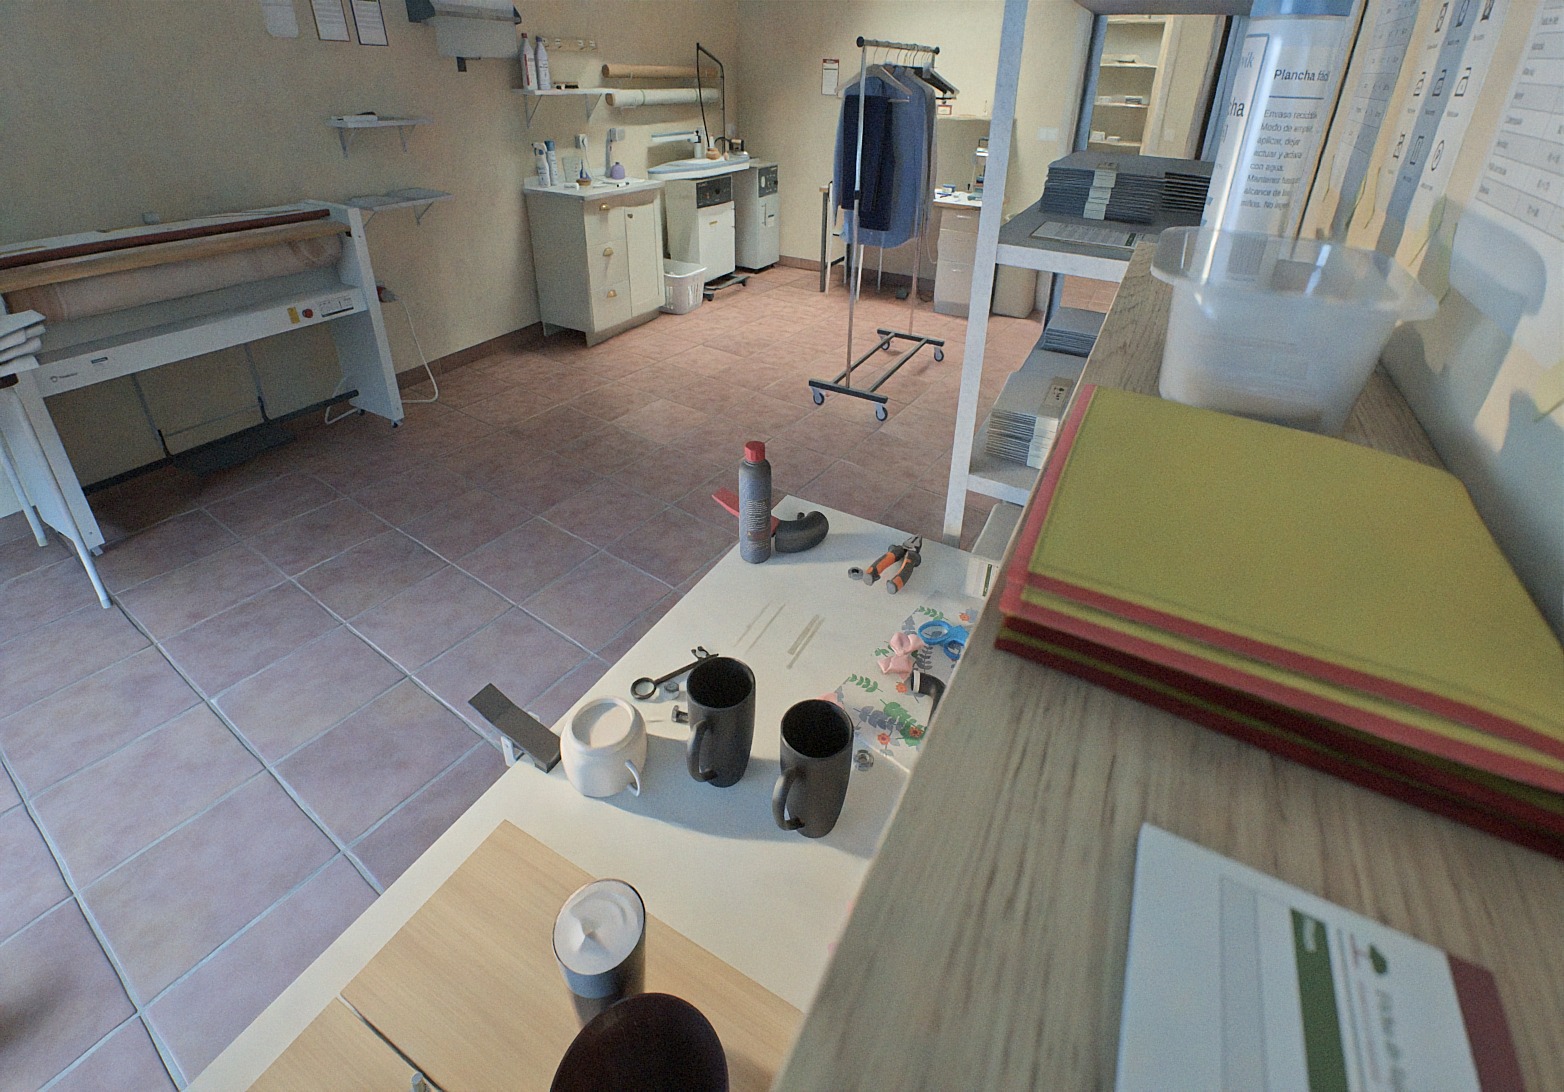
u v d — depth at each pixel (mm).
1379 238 604
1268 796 200
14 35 2569
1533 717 193
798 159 6662
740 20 6453
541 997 645
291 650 2386
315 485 3296
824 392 4195
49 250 2561
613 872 762
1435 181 496
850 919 168
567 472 3466
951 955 162
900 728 936
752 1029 628
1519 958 165
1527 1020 153
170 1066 1408
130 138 2941
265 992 1521
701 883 755
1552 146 343
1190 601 229
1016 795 198
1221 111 1889
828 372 4693
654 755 893
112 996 1505
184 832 1825
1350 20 880
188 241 2904
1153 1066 140
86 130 2816
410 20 3842
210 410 3394
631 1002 547
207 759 2013
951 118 5744
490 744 2087
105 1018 1470
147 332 2847
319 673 2302
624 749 831
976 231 5513
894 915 169
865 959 160
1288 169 544
